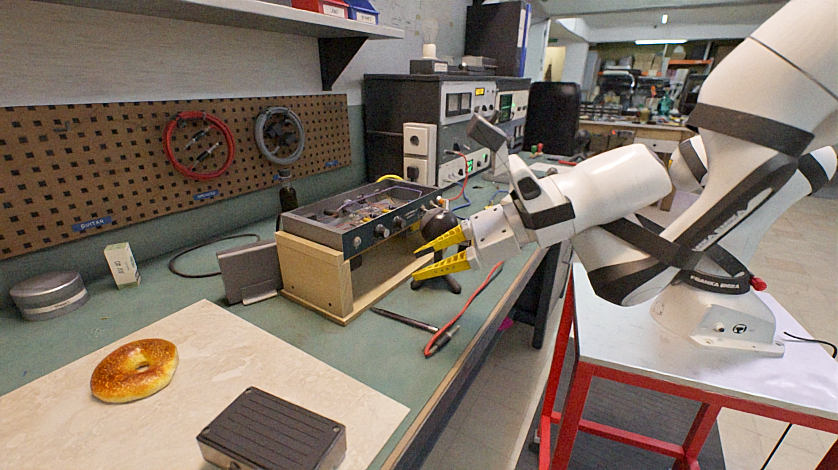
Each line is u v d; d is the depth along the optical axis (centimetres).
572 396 69.5
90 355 51.9
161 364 47.7
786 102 33.5
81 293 62.9
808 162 56.4
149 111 72.5
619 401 148.8
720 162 37.6
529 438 132.8
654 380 62.7
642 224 52.1
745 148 35.8
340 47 103.7
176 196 80.5
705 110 38.1
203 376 48.7
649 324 73.7
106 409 43.7
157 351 49.3
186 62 78.0
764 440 134.3
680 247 40.9
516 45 165.7
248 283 63.9
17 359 51.0
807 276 249.9
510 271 77.1
